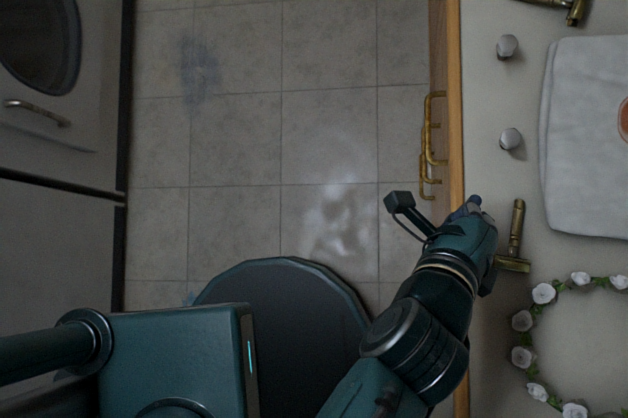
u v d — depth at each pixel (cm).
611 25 68.9
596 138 65.0
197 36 177.7
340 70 168.6
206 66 176.1
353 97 167.1
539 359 66.5
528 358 64.3
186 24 178.8
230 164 171.5
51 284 134.8
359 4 169.7
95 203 154.4
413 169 161.9
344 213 164.1
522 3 71.0
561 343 66.3
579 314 66.2
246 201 169.5
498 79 70.6
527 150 69.1
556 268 67.2
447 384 39.7
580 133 65.4
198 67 176.6
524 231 68.2
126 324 70.4
